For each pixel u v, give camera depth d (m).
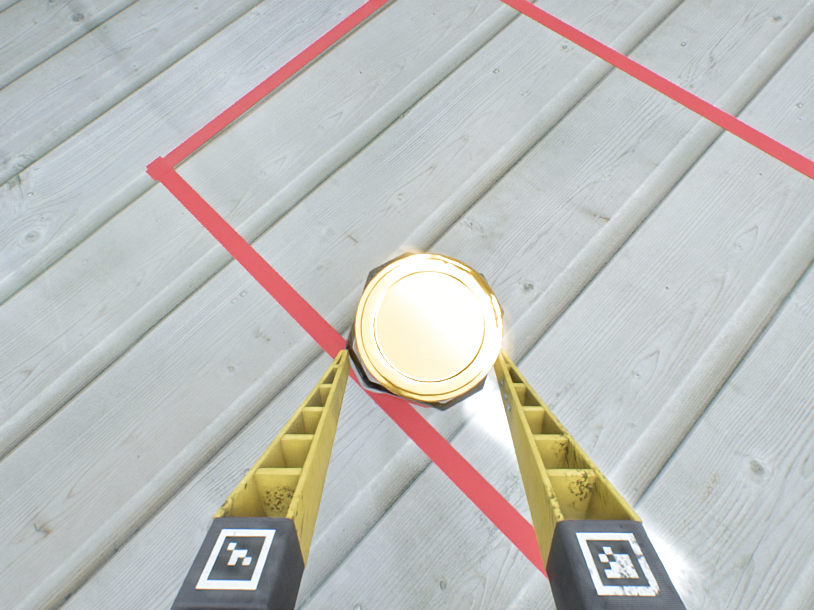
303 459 0.144
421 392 0.170
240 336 0.345
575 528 0.105
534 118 0.404
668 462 0.295
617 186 0.373
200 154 0.412
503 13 0.454
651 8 0.444
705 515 0.283
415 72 0.432
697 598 0.267
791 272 0.337
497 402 0.316
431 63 0.435
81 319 0.359
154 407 0.329
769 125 0.385
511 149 0.393
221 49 0.460
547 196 0.373
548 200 0.372
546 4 0.455
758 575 0.270
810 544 0.274
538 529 0.125
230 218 0.385
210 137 0.418
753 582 0.269
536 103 0.410
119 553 0.296
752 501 0.284
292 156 0.405
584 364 0.321
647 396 0.311
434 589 0.277
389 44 0.448
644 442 0.300
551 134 0.396
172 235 0.382
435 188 0.383
